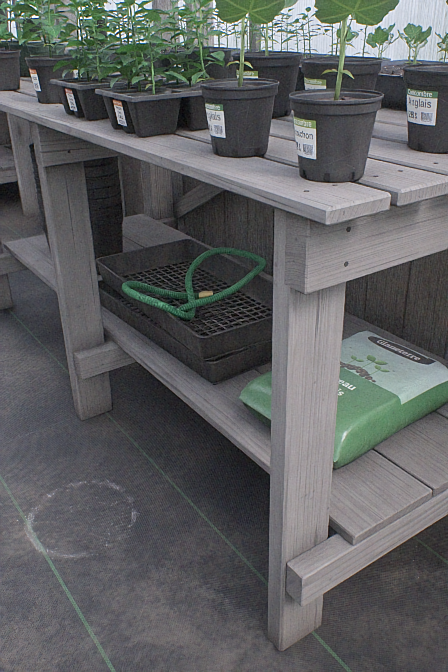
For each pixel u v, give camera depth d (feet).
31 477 4.651
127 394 5.617
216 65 3.925
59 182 4.408
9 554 3.999
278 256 2.409
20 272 8.264
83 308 4.880
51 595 3.713
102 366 5.027
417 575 3.786
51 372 5.983
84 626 3.523
